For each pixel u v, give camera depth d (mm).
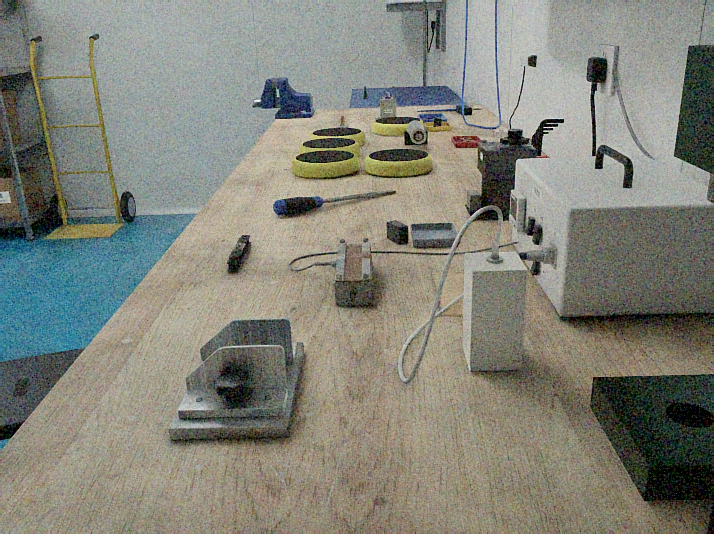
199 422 558
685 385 550
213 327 756
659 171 829
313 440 548
